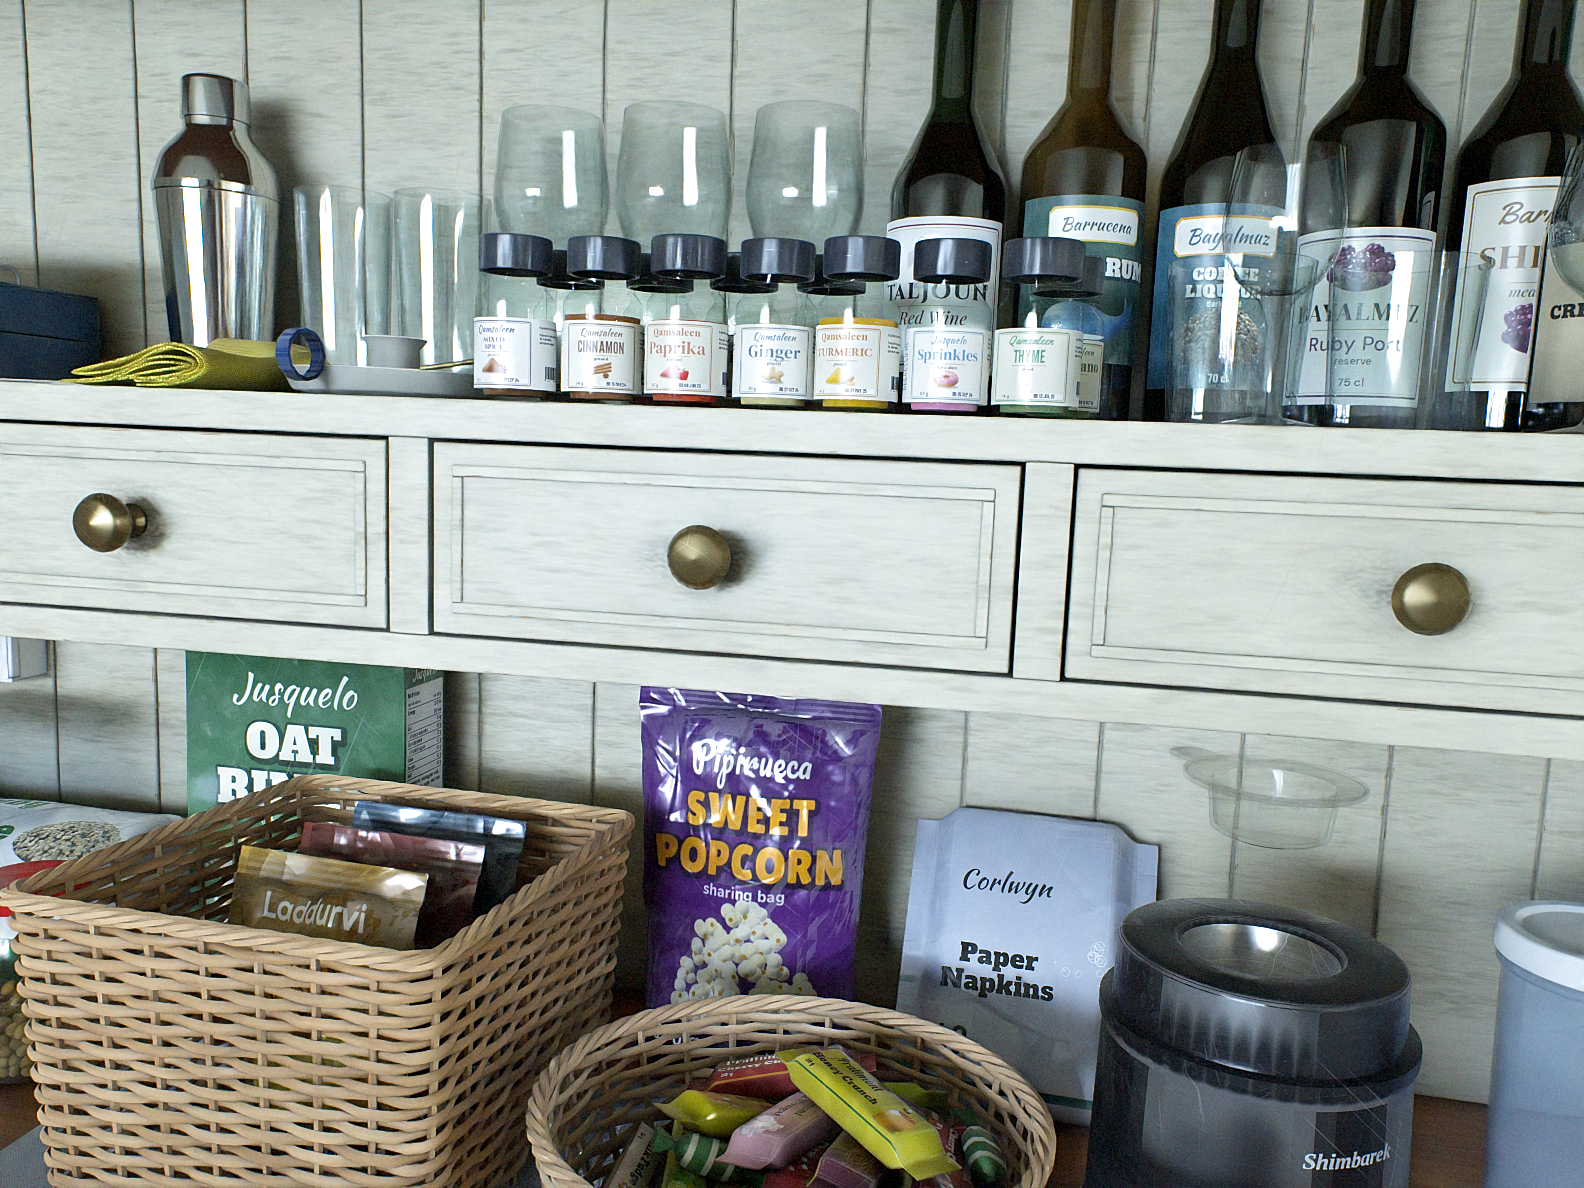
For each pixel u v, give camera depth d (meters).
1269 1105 0.537
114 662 1.021
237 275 0.880
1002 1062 0.660
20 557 0.693
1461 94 0.780
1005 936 0.821
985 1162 0.601
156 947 0.609
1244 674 0.571
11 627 0.698
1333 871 0.849
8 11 0.969
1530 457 0.536
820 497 0.600
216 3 0.935
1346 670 0.560
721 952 0.819
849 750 0.811
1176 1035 0.560
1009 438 0.578
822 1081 0.622
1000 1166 0.603
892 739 0.899
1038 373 0.612
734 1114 0.626
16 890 0.631
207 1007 0.601
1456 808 0.829
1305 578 0.560
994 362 0.631
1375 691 0.560
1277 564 0.562
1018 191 0.837
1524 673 0.547
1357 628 0.559
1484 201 0.720
